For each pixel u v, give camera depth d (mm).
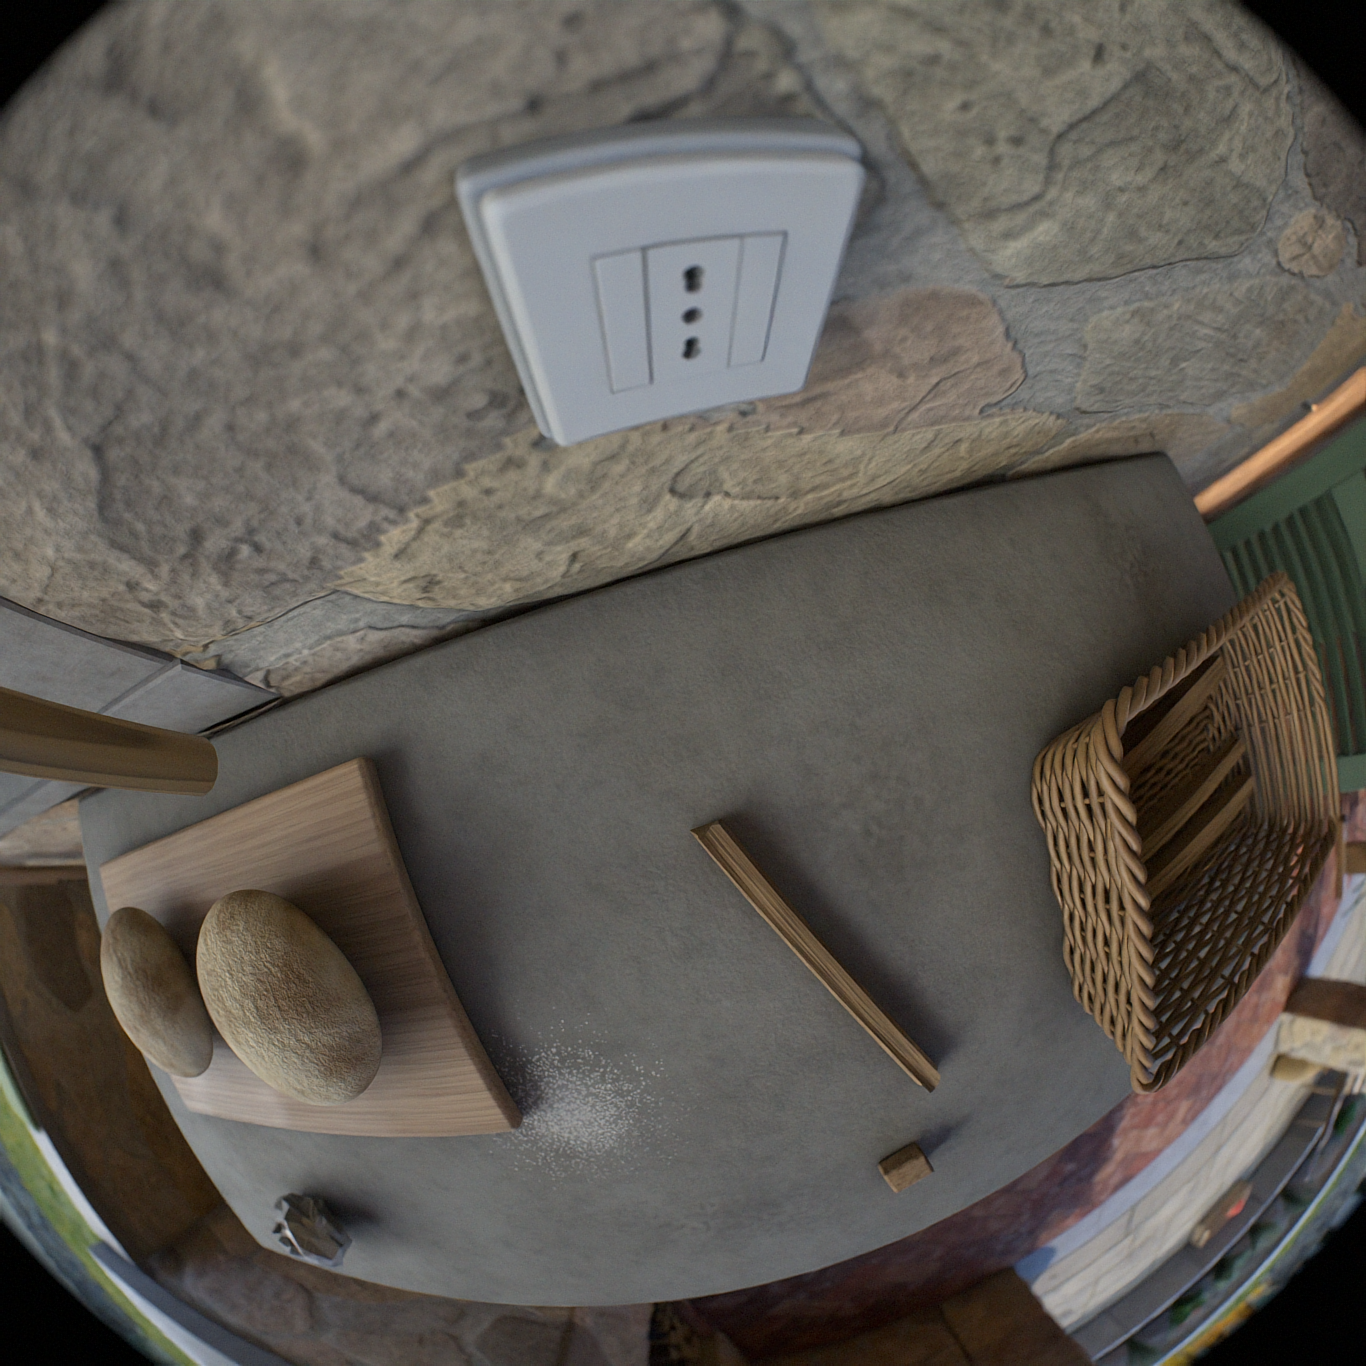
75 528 81
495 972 246
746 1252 185
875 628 293
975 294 140
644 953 250
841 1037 235
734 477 240
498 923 254
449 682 287
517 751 277
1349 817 957
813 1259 179
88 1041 368
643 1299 167
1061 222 94
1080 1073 211
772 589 299
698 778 274
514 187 62
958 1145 205
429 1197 194
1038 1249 618
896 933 250
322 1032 169
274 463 122
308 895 237
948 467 285
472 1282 163
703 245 83
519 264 76
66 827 326
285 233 58
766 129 63
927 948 247
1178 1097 761
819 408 199
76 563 91
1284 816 206
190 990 184
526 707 283
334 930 232
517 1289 165
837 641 292
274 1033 159
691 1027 239
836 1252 180
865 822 267
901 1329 514
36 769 68
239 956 170
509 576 250
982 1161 198
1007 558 306
